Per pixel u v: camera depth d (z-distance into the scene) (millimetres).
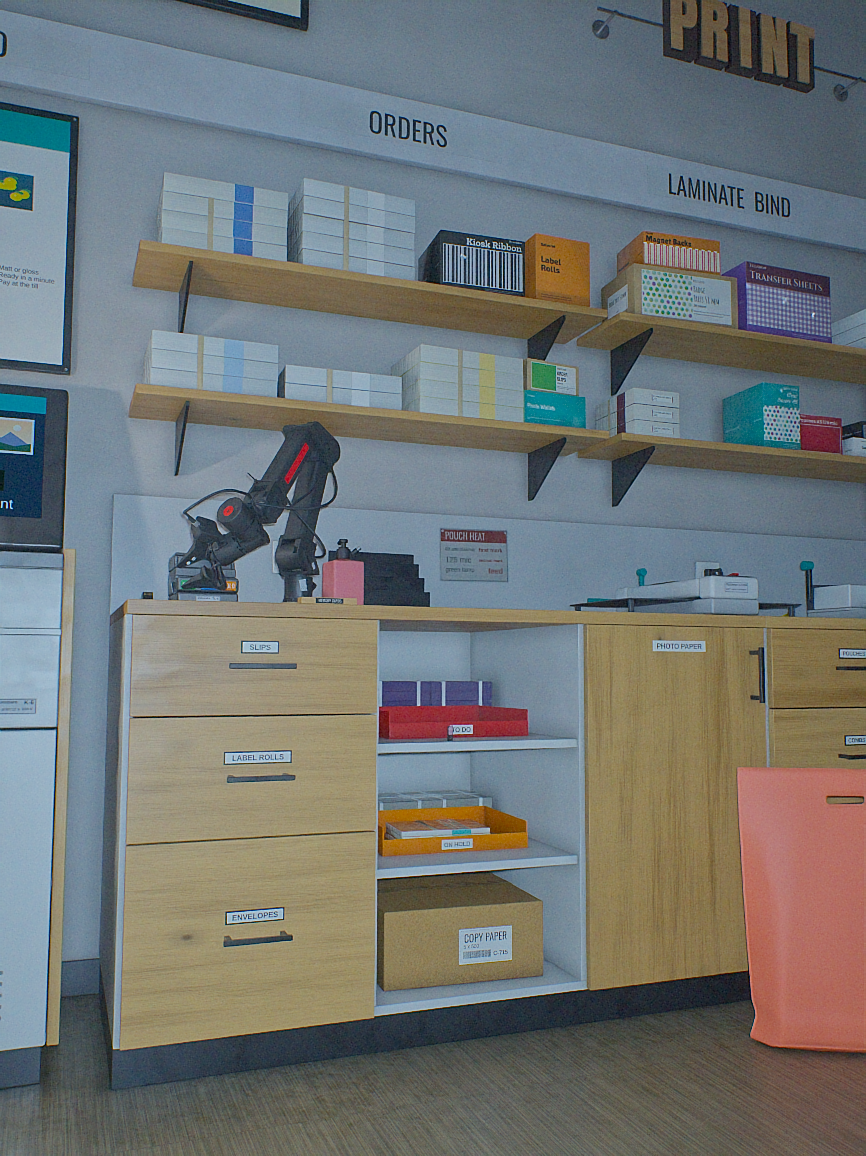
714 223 3176
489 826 2440
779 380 3233
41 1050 2001
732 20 3116
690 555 3037
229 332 2596
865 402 3357
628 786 2168
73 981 2331
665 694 2220
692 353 3032
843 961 2002
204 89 2593
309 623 1943
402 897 2186
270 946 1867
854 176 3418
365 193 2512
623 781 2165
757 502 3163
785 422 2938
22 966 1799
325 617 1960
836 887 2030
